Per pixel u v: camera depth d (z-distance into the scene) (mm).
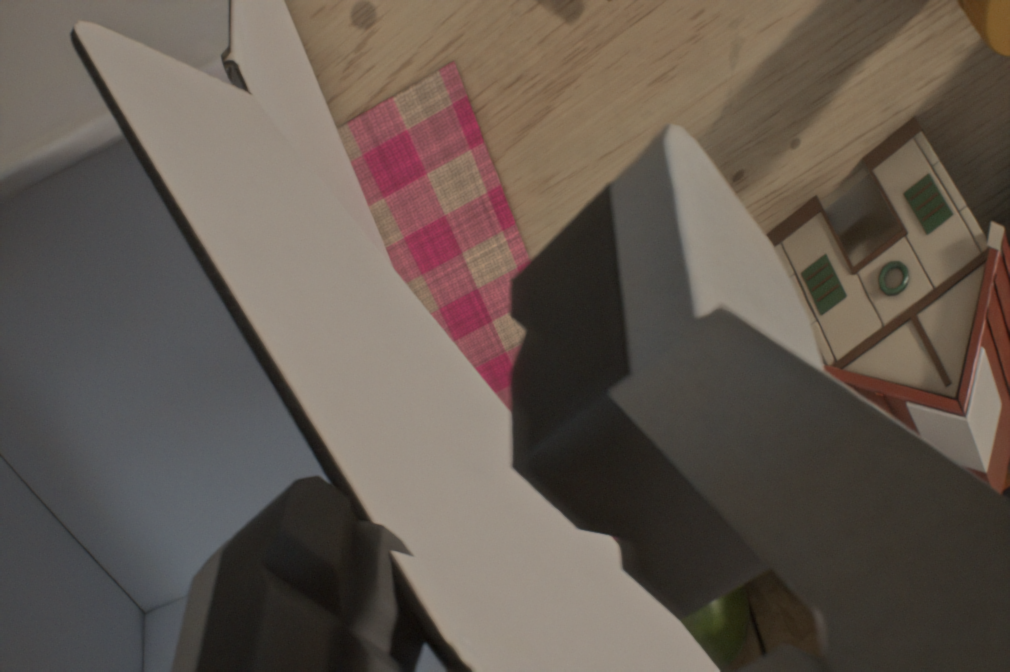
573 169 365
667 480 56
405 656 84
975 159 408
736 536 59
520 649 89
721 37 343
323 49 313
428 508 100
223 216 133
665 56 343
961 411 323
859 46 358
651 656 111
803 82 363
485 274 387
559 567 113
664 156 58
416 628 82
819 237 393
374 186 349
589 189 373
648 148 61
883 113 381
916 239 364
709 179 62
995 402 345
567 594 108
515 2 318
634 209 58
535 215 376
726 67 351
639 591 127
